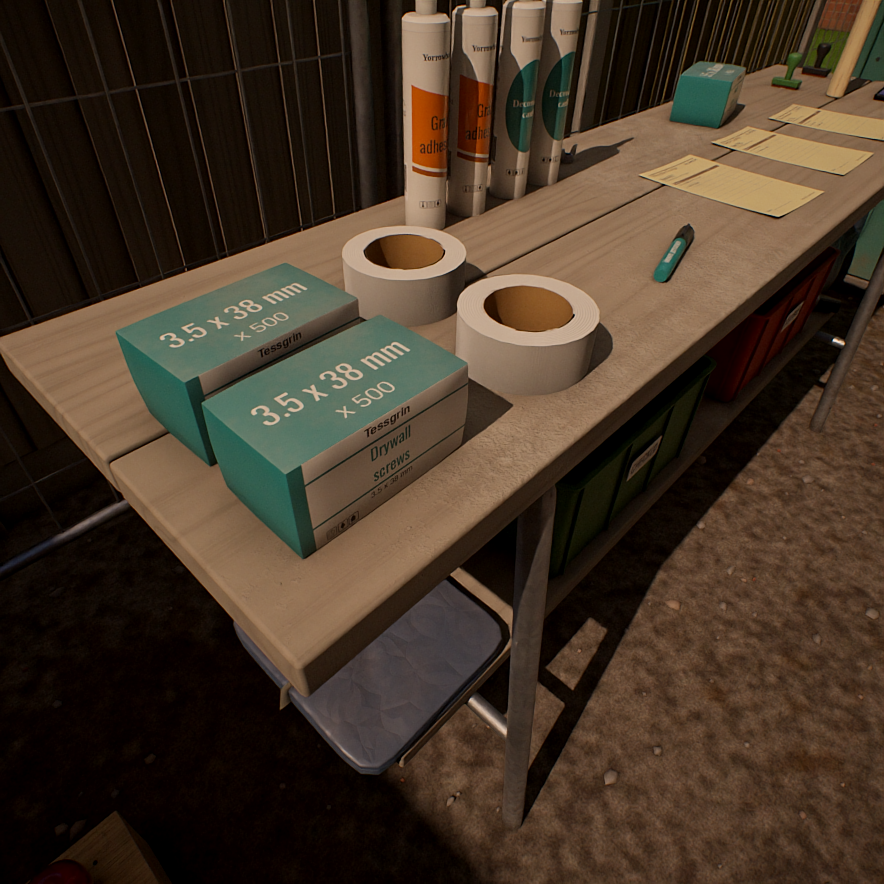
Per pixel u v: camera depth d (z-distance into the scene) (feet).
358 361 1.342
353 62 3.429
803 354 6.312
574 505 2.678
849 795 3.213
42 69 3.330
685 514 4.648
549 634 3.874
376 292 1.849
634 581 4.186
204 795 3.152
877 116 3.884
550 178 2.835
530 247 2.356
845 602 4.095
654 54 7.610
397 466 1.332
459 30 2.145
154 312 1.944
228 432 1.182
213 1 3.781
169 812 3.091
